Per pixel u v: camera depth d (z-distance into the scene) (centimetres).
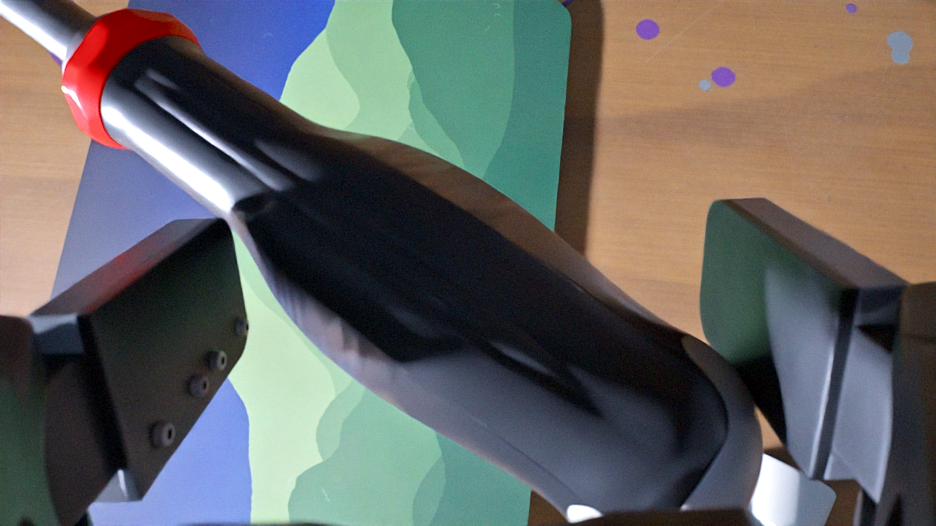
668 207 27.7
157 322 7.3
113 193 28.8
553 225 27.4
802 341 6.8
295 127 9.6
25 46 31.4
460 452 25.4
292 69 29.8
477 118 28.7
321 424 26.0
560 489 7.9
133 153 29.2
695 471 7.2
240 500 25.5
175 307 7.8
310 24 30.3
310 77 29.6
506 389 7.7
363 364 8.8
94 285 6.8
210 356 8.7
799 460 7.0
